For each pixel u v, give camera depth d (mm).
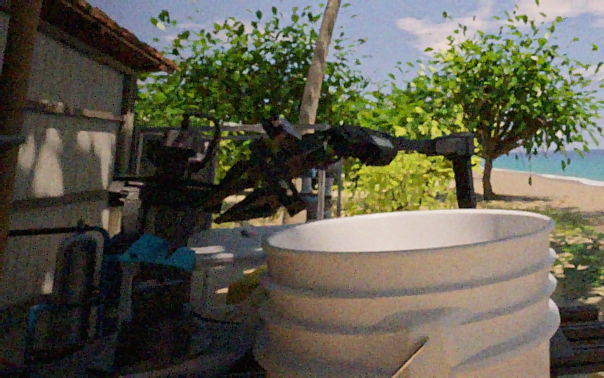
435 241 704
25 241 4349
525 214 652
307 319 435
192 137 790
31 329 2824
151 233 2928
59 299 2906
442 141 1105
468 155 1191
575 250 6538
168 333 1077
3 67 1964
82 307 2899
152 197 795
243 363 1111
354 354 419
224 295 4944
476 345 437
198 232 3678
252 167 833
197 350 1100
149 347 1056
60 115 4788
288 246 578
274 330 463
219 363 1049
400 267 428
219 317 4253
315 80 10048
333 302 428
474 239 696
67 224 4918
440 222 710
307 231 614
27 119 4350
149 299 1102
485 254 455
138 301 1091
